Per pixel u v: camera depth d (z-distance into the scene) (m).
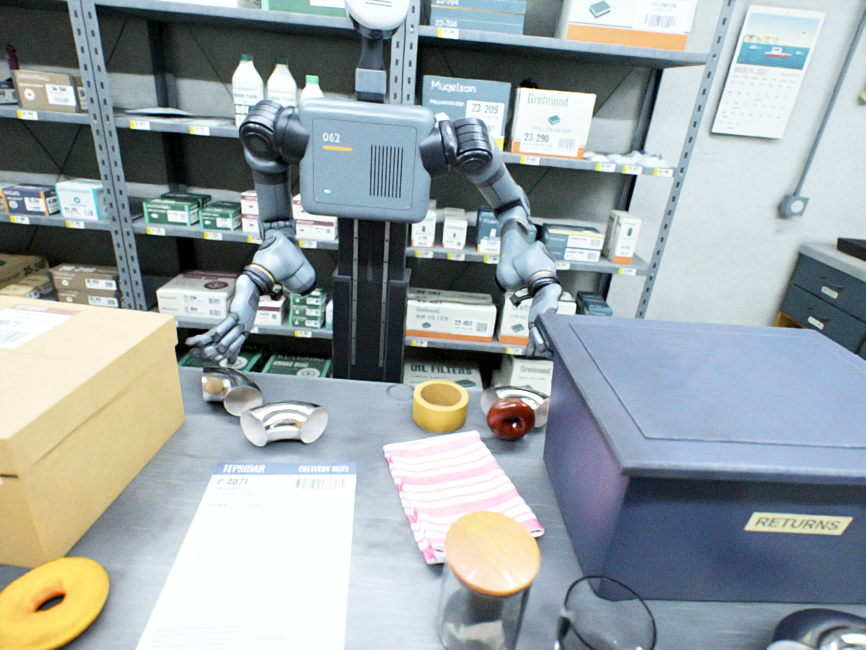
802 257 2.276
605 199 2.233
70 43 2.001
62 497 0.584
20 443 0.512
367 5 0.929
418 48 1.961
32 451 0.528
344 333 1.426
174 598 0.561
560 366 0.728
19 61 2.030
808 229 2.277
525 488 0.767
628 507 0.534
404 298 1.379
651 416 0.540
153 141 2.154
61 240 2.345
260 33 1.977
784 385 0.629
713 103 2.062
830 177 2.180
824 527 0.551
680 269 2.366
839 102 2.054
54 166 2.203
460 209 2.089
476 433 0.845
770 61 1.968
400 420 0.896
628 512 0.537
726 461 0.485
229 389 0.843
